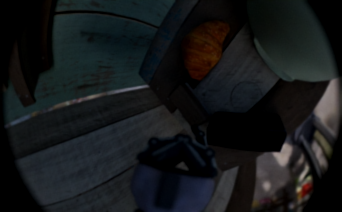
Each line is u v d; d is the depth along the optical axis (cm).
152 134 30.2
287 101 9.7
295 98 8.2
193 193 6.0
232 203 19.9
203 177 7.1
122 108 30.7
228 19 13.1
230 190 24.9
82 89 21.3
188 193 5.9
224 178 28.9
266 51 10.1
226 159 20.6
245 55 13.8
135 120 30.5
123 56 24.8
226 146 15.1
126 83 34.5
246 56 13.7
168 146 10.9
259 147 11.1
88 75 20.2
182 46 16.9
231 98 17.7
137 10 15.9
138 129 28.9
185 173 7.8
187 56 16.6
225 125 14.9
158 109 39.2
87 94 24.0
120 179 16.2
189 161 9.4
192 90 22.3
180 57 22.6
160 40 24.8
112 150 20.3
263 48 10.5
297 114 8.0
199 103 20.4
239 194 24.0
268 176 60.5
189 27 18.8
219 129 15.5
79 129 18.0
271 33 6.0
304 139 25.0
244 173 35.3
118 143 22.5
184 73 23.1
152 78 31.0
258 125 11.7
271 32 5.8
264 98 13.2
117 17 14.4
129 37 21.1
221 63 17.3
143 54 29.5
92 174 13.2
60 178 6.7
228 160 20.3
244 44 13.2
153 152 10.2
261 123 11.7
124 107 31.4
